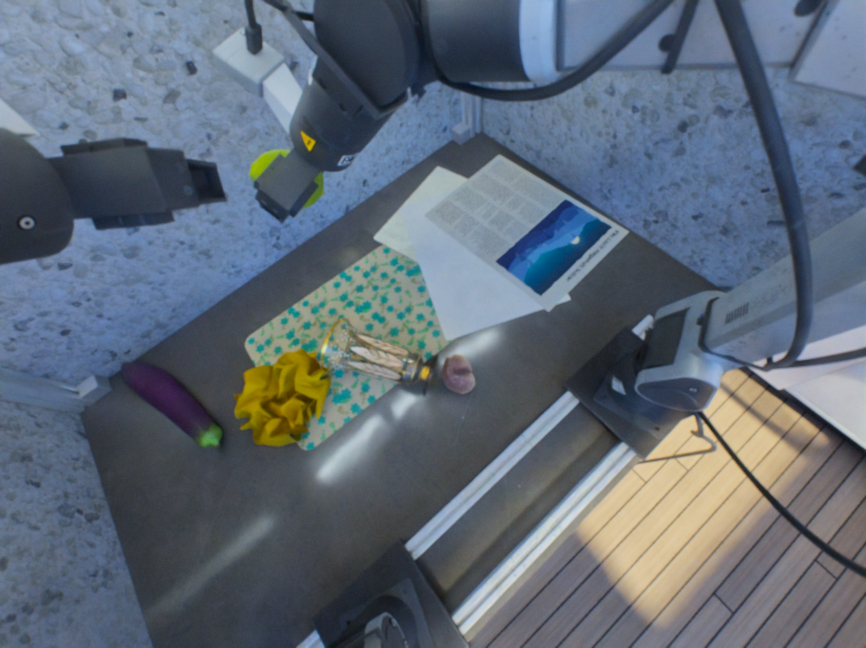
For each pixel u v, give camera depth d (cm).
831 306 20.4
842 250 19.7
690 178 47.6
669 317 36.9
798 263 15.1
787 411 110.3
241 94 46.0
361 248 66.4
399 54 17.9
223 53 25.4
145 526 50.2
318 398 51.2
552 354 53.5
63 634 37.6
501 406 51.2
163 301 58.3
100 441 56.4
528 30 15.2
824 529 97.2
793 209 13.8
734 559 96.8
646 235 59.3
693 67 14.6
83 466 53.0
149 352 62.4
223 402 56.7
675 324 35.7
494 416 50.8
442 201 68.5
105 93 38.1
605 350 50.2
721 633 90.9
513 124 67.1
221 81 43.8
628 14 13.8
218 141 47.9
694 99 41.4
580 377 49.0
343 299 62.0
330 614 41.1
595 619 95.0
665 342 35.4
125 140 15.8
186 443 54.6
